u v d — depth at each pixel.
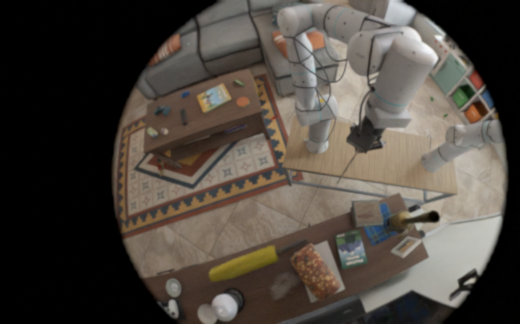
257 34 1.794
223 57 1.814
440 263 0.826
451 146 0.937
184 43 1.703
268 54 1.636
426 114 1.953
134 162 1.683
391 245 0.877
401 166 1.180
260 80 2.062
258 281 0.812
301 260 0.743
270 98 1.967
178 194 1.580
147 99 1.811
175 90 2.027
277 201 1.585
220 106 1.376
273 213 1.549
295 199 1.594
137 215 1.496
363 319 0.488
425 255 0.859
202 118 1.336
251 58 1.953
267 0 1.817
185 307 0.749
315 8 0.530
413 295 0.504
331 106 0.831
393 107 0.387
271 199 1.590
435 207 1.588
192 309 0.749
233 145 1.760
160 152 1.359
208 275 0.811
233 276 0.773
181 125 1.314
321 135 1.011
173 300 0.732
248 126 1.686
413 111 1.959
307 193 1.614
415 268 0.916
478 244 0.781
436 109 1.986
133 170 1.651
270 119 1.870
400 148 1.226
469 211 1.576
